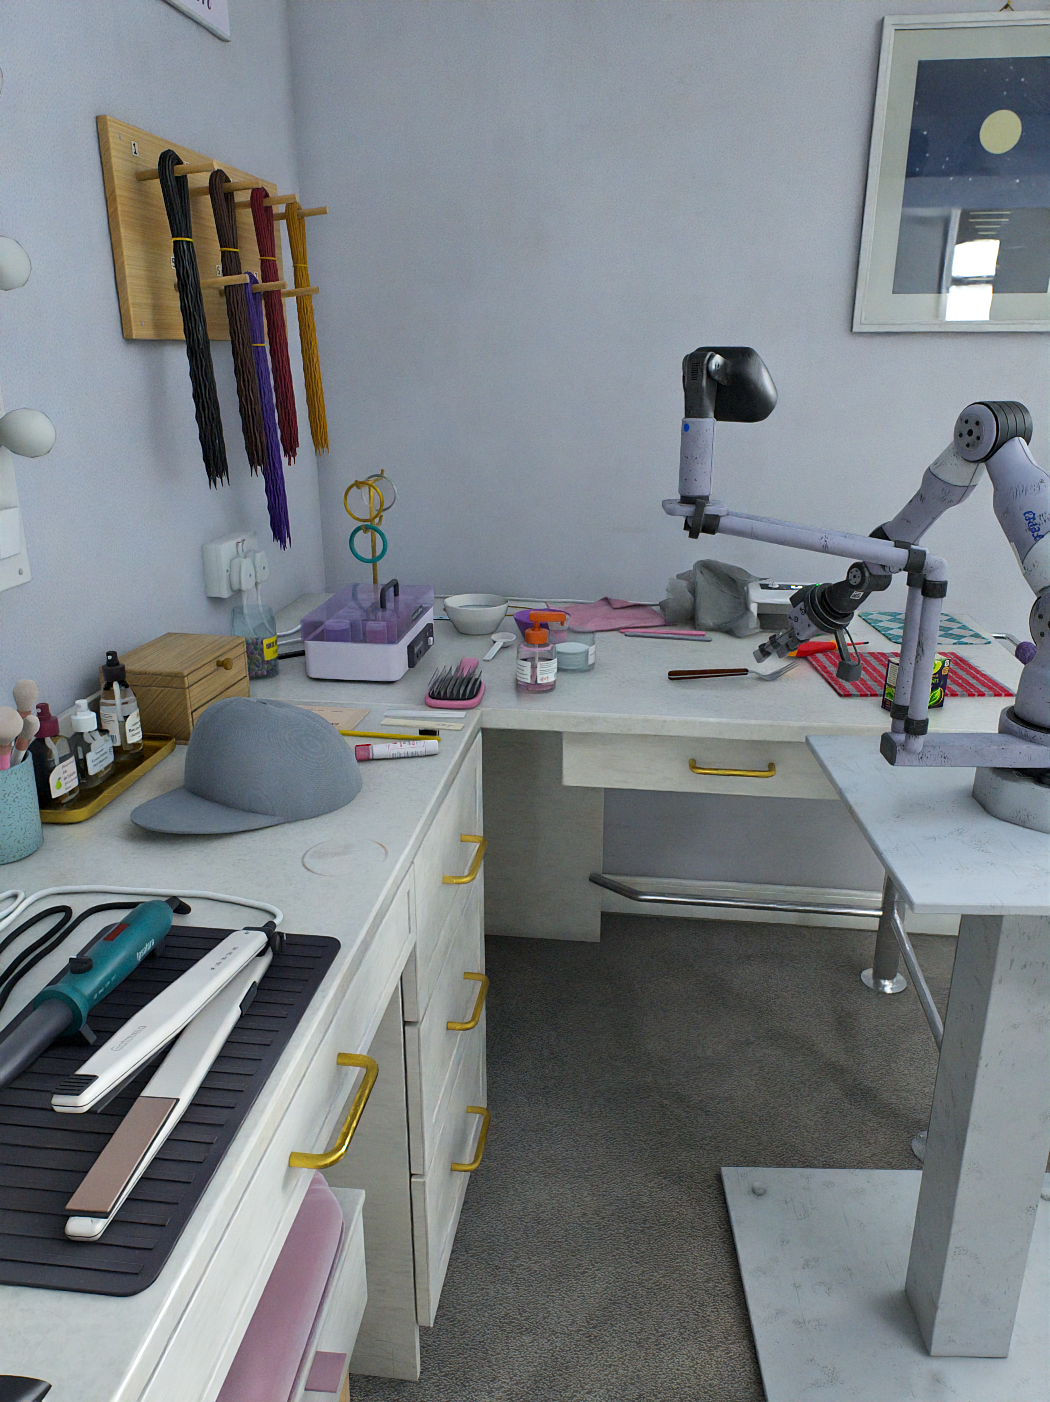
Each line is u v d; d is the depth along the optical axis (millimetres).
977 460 1123
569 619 1680
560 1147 1683
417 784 1180
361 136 1923
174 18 1467
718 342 1963
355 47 1877
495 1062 1881
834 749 1281
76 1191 587
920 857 1010
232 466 1724
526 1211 1559
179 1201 600
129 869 986
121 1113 668
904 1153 1675
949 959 2206
